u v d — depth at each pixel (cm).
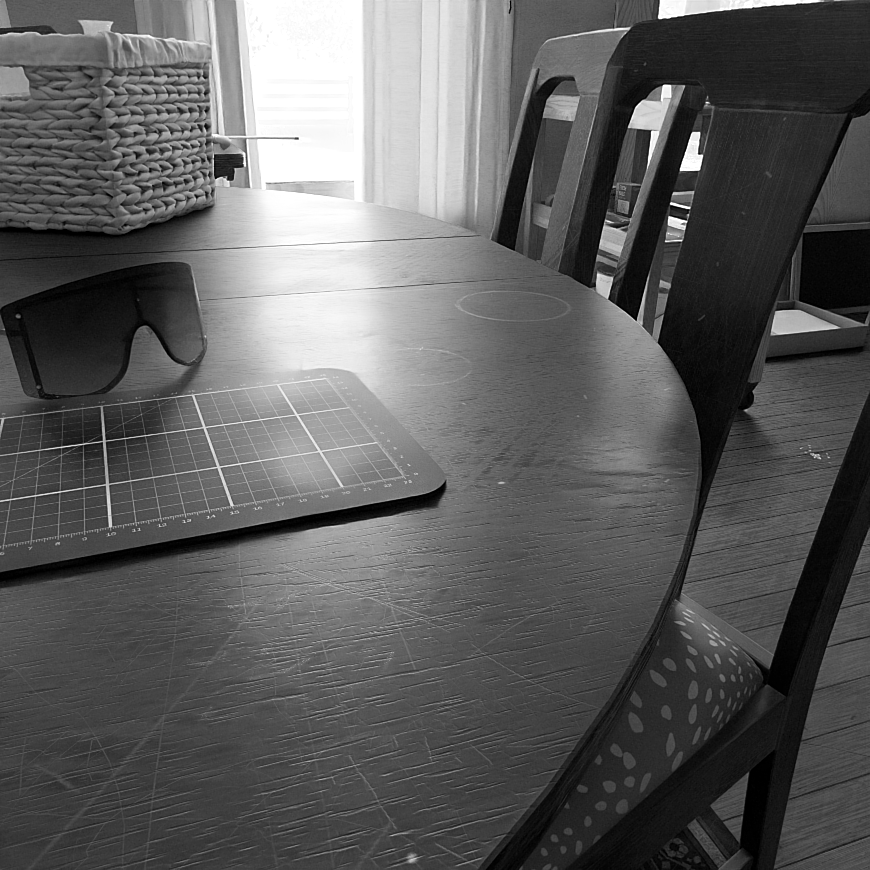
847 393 259.7
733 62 70.9
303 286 71.5
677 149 92.7
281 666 25.8
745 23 70.0
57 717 23.7
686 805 62.6
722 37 71.7
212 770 22.0
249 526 33.1
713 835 106.8
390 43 251.7
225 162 203.4
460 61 261.3
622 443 41.9
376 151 263.8
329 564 31.2
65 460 38.4
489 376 50.9
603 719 24.1
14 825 20.3
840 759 119.9
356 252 85.3
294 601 29.0
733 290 71.3
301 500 35.1
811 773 117.4
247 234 93.6
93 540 31.9
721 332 72.5
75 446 39.8
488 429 43.3
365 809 20.9
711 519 184.5
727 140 71.8
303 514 34.0
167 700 24.4
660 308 222.8
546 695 24.8
